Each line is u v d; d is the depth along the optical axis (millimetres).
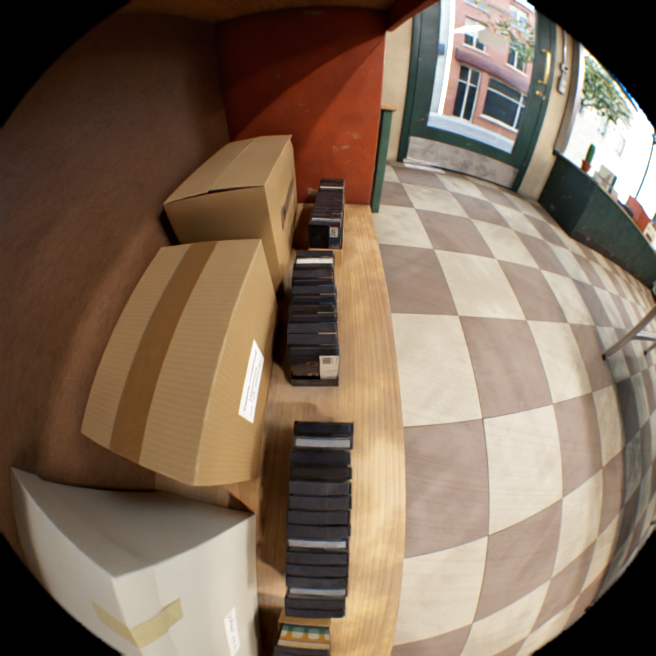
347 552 182
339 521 200
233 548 182
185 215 311
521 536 282
